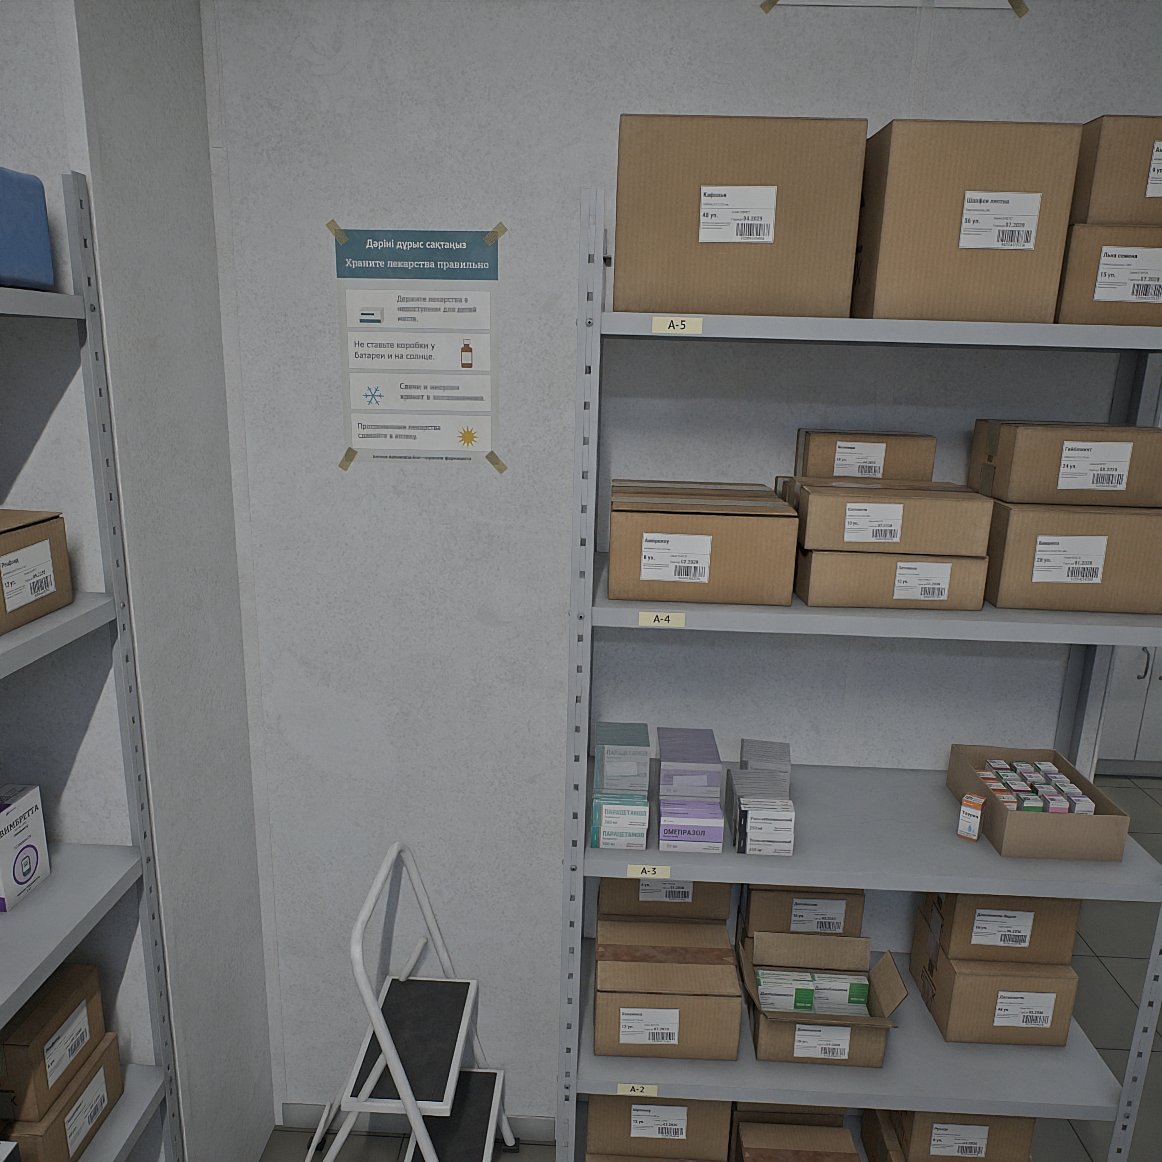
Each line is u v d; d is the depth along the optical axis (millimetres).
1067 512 1382
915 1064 1633
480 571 1777
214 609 1692
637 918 1809
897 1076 1604
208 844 1703
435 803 1905
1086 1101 1561
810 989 1680
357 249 1637
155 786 1487
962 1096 1564
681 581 1397
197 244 1571
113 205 1306
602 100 1563
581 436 1304
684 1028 1613
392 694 1848
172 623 1530
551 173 1594
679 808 1522
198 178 1566
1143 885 1447
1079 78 1527
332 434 1722
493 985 2009
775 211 1268
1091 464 1407
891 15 1514
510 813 1904
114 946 1551
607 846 1508
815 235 1274
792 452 1698
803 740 1839
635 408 1689
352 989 2026
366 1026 2049
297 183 1614
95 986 1448
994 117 1546
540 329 1660
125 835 1498
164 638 1504
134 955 1554
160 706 1499
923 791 1741
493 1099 1930
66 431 1335
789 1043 1617
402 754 1880
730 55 1538
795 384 1667
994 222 1260
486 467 1726
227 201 1624
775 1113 1883
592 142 1579
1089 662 1751
